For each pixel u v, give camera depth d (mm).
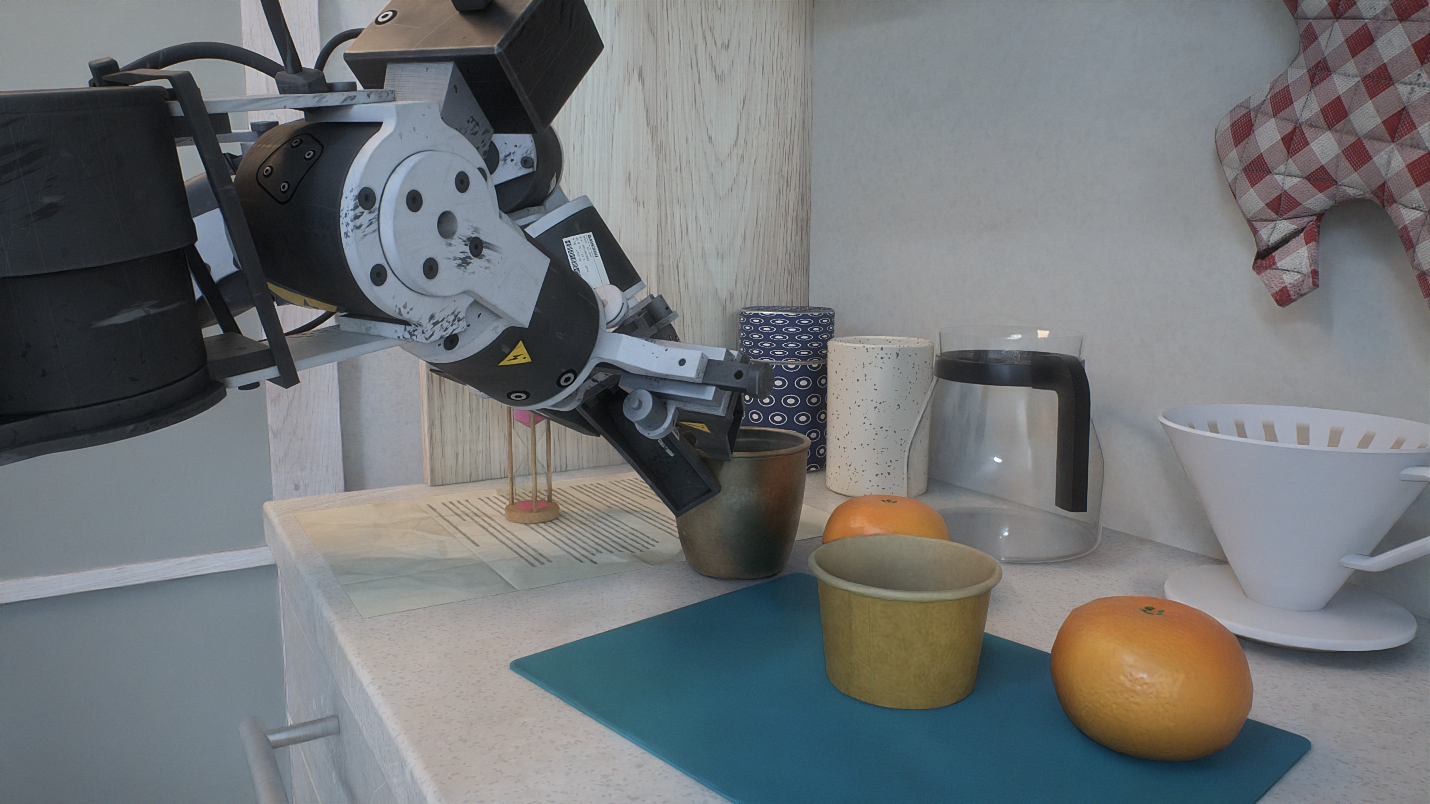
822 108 816
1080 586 499
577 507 646
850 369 664
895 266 753
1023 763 323
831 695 372
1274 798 305
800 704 364
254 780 444
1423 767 324
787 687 378
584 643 420
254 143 279
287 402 1230
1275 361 509
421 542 567
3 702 1128
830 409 686
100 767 1189
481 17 299
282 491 1241
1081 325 611
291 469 1243
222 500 1219
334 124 276
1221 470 416
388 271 265
